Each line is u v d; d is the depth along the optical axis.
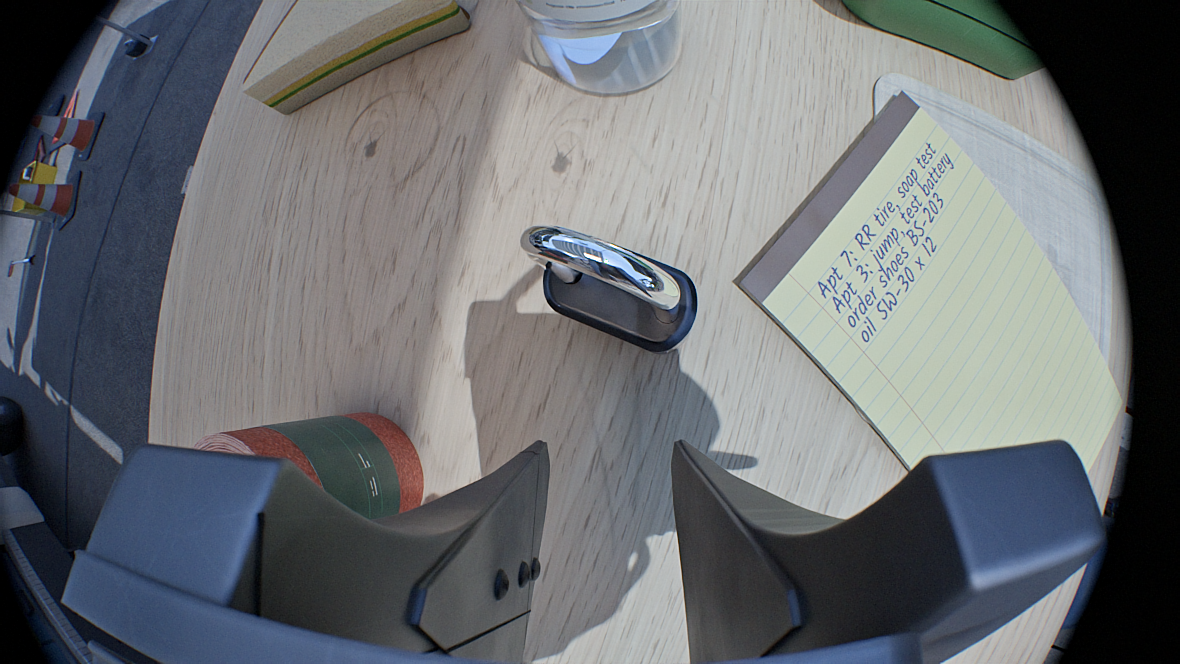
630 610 0.210
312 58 0.205
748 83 0.193
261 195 0.253
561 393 0.215
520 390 0.219
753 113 0.193
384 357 0.234
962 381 0.166
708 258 0.200
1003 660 0.161
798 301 0.183
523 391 0.219
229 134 0.262
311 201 0.244
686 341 0.203
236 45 1.350
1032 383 0.155
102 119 1.615
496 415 0.222
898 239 0.172
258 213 0.254
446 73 0.225
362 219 0.236
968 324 0.164
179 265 0.272
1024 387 0.156
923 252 0.169
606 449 0.212
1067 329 0.148
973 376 0.164
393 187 0.232
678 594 0.205
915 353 0.171
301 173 0.246
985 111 0.160
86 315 1.588
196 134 1.383
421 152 0.228
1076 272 0.149
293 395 0.248
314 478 0.160
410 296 0.230
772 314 0.187
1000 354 0.160
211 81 1.376
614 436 0.211
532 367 0.218
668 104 0.202
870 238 0.175
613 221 0.209
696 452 0.120
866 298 0.176
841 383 0.180
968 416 0.165
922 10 0.139
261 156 0.254
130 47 1.468
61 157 1.781
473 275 0.223
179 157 1.406
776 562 0.058
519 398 0.219
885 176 0.171
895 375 0.174
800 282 0.183
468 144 0.223
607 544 0.212
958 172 0.162
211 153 0.266
